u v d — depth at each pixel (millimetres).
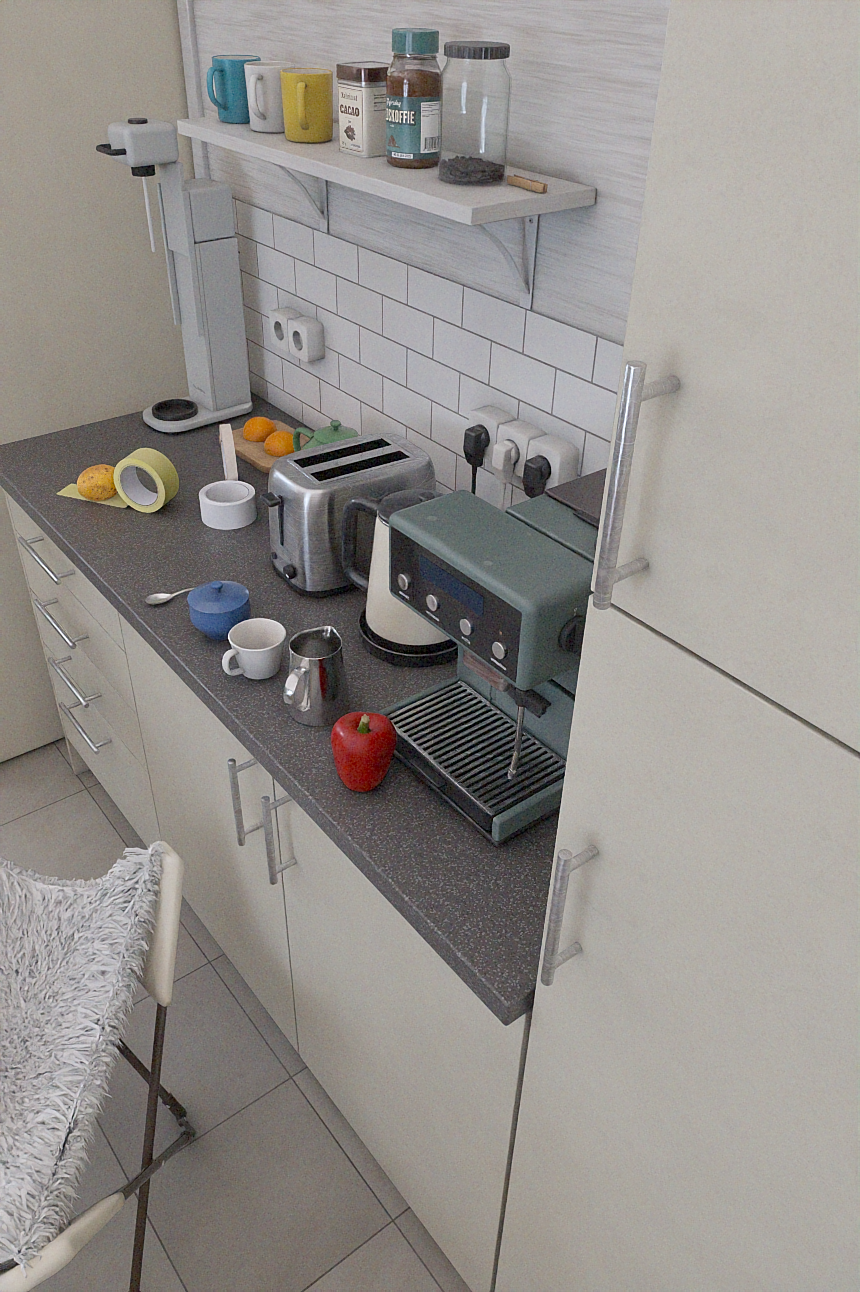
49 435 2125
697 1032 827
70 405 2279
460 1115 1302
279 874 1551
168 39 2043
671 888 788
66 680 2099
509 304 1552
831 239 504
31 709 2598
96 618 1891
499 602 1039
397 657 1476
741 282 553
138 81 2045
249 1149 1811
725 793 703
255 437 2076
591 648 764
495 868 1168
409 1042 1357
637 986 873
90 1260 1656
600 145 1321
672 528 656
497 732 1289
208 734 1591
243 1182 1763
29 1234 1150
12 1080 1520
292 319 2013
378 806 1247
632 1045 913
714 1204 896
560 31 1309
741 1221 871
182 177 1915
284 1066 1944
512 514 1166
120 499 1896
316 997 1618
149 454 1814
